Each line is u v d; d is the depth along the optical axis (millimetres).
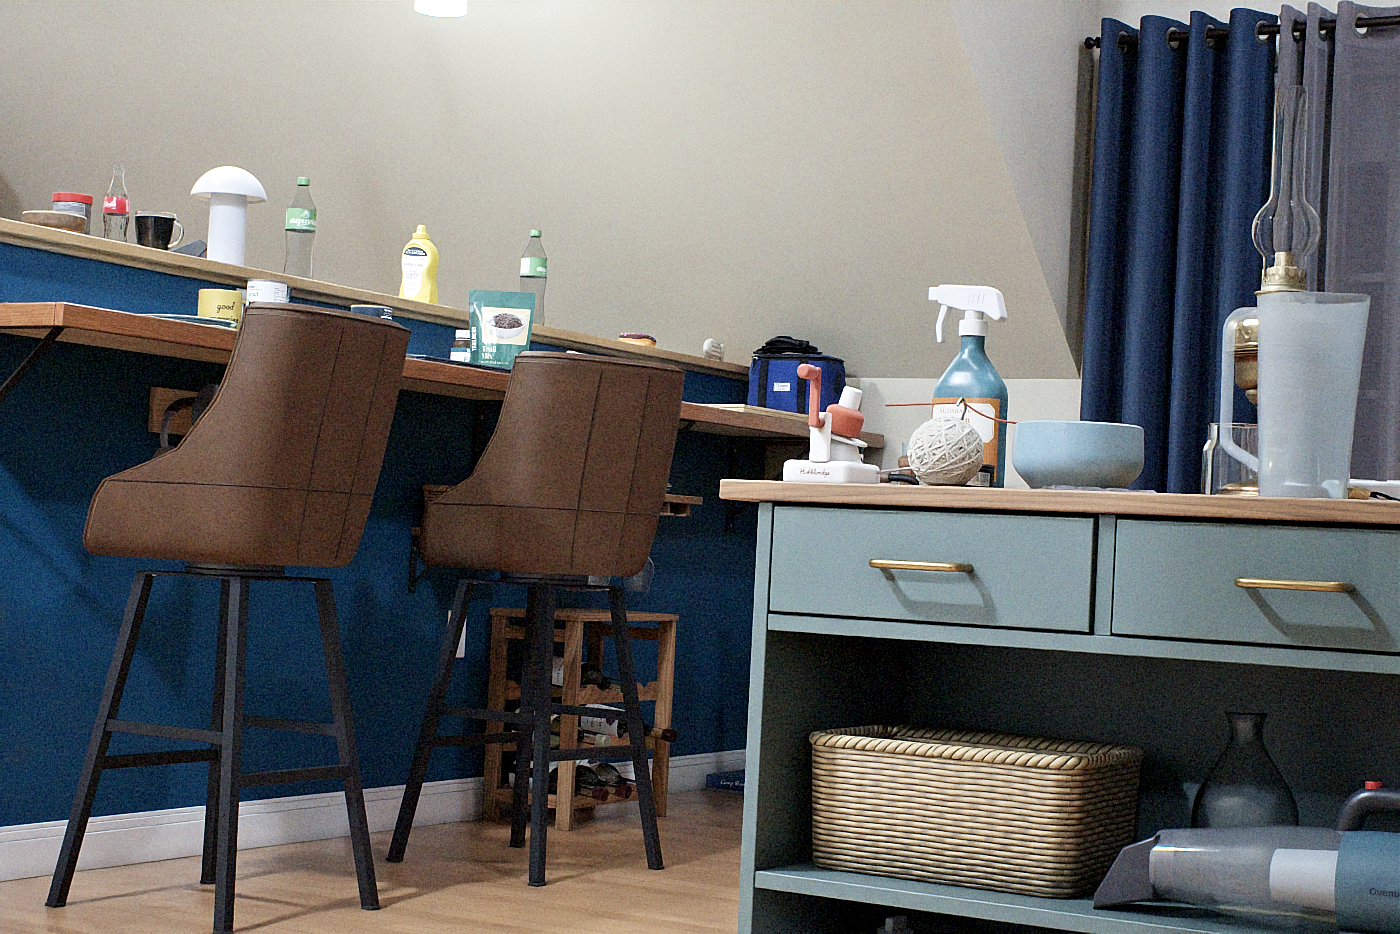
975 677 2705
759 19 5638
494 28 6014
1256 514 2166
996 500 2304
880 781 2438
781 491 2431
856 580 2388
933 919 2715
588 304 6746
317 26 6268
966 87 5552
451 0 5566
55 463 4260
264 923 3856
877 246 6094
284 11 6273
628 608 6038
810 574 2417
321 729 4072
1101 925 2234
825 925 2585
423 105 6351
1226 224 5814
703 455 6361
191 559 3850
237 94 6621
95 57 6738
